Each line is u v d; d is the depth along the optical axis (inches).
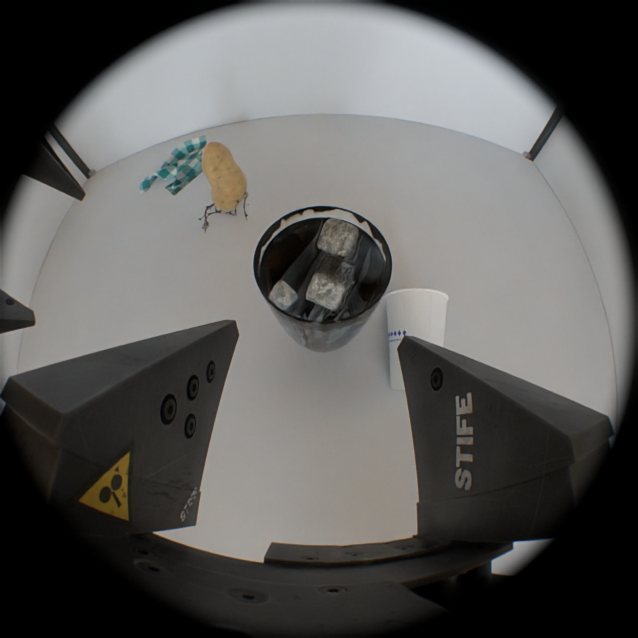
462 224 12.19
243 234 12.37
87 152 14.66
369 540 7.47
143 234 13.07
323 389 9.77
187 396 2.41
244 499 8.33
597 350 9.04
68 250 13.75
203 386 2.88
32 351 10.89
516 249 11.62
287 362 10.18
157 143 17.35
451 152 14.73
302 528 7.84
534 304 10.43
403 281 11.12
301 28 8.38
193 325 10.88
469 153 14.86
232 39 8.68
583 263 11.28
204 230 12.66
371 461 8.73
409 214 12.43
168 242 12.61
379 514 7.90
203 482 8.57
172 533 7.53
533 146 13.92
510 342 9.88
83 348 10.76
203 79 11.86
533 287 10.77
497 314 10.38
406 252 11.62
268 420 9.45
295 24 8.00
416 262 11.42
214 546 7.42
